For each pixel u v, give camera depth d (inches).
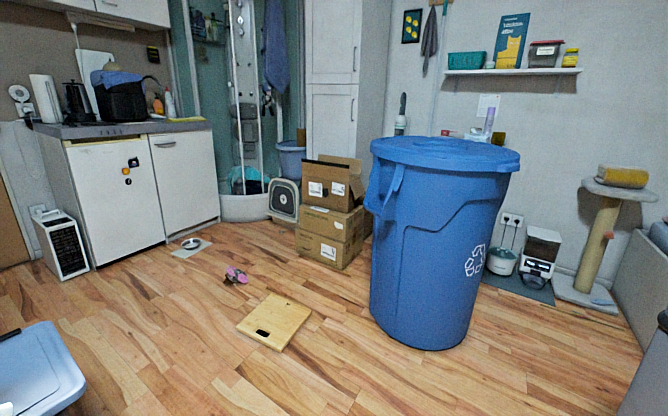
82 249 71.54
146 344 53.19
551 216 77.53
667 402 24.83
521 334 58.61
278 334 55.10
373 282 58.40
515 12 71.19
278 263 80.52
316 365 50.22
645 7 59.41
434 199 43.29
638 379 27.94
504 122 78.21
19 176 73.03
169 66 99.68
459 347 54.96
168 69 99.36
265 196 106.33
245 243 90.76
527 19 67.33
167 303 63.73
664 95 60.94
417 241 47.17
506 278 77.06
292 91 113.90
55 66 74.96
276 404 43.62
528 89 73.53
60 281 69.75
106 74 73.66
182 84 102.96
